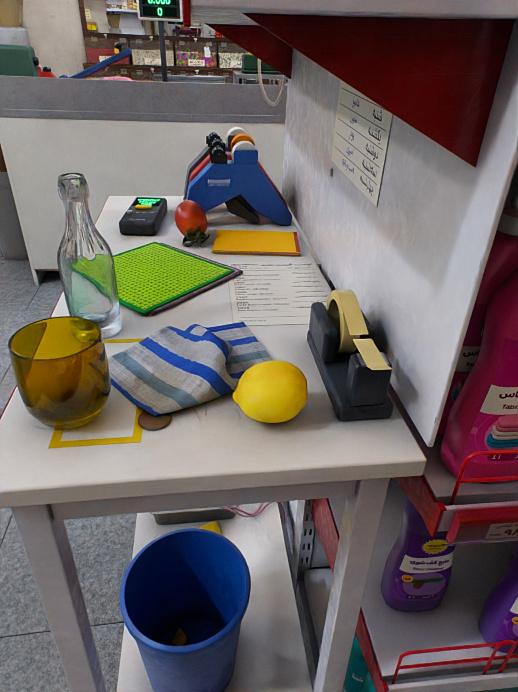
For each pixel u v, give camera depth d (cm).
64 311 65.8
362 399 47.1
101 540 140.1
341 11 27.5
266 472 42.9
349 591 57.7
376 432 47.3
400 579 72.2
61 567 49.2
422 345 45.3
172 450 44.5
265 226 97.5
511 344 43.1
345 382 51.0
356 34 30.6
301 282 75.6
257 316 66.0
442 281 41.1
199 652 73.3
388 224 52.1
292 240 89.2
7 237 296.8
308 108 85.8
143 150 246.0
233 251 84.3
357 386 46.2
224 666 83.2
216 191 92.5
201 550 91.3
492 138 33.8
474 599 78.1
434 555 69.4
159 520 117.0
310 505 106.8
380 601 77.2
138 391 51.2
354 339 48.4
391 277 51.8
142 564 86.1
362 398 47.0
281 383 44.4
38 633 118.9
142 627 89.0
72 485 41.0
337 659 65.5
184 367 52.5
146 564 87.1
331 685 69.0
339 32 30.4
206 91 235.4
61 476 41.6
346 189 66.0
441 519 49.4
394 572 72.7
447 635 73.4
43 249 266.0
